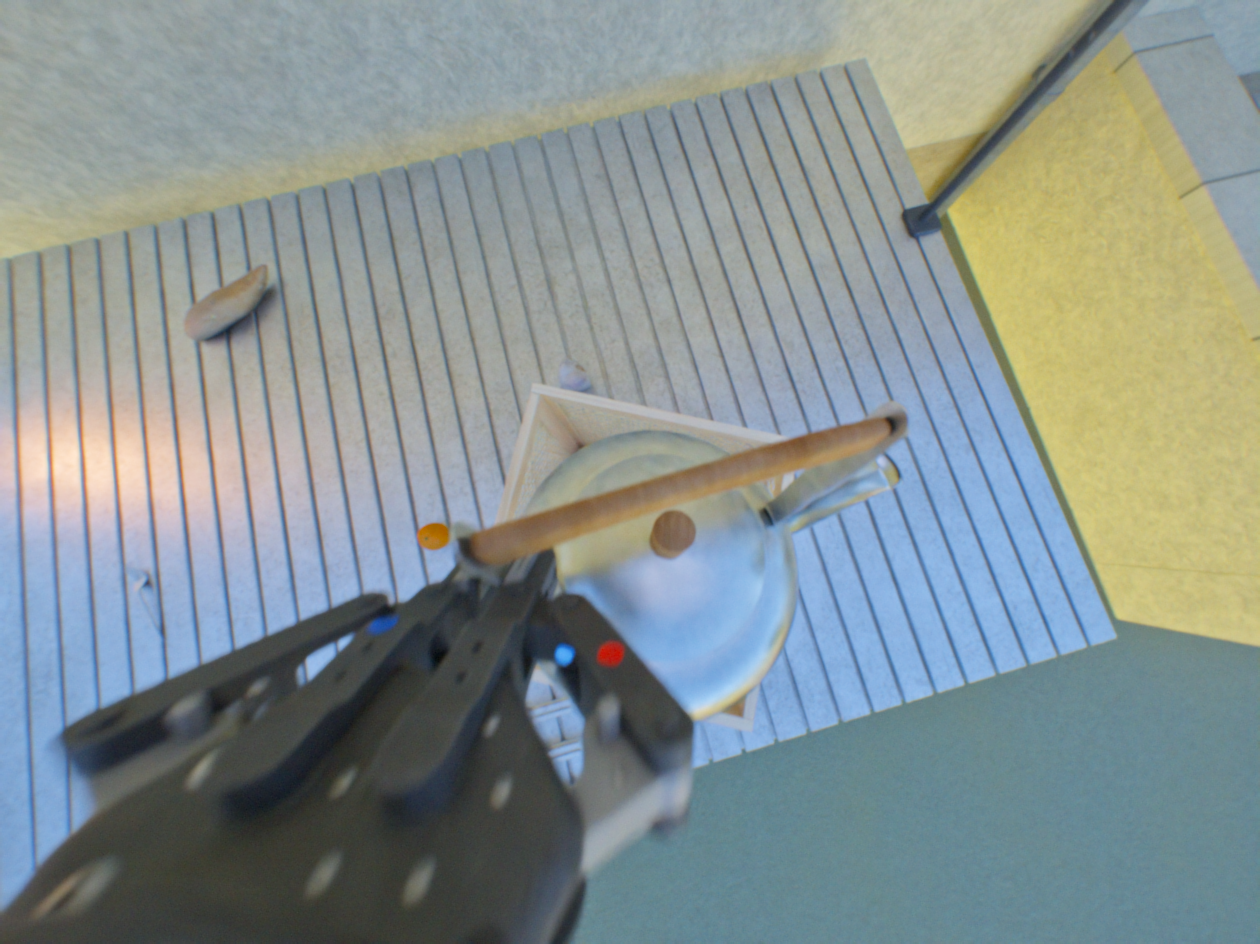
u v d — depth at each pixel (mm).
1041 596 686
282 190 913
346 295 768
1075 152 1178
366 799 66
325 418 730
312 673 664
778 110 848
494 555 114
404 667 95
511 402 736
